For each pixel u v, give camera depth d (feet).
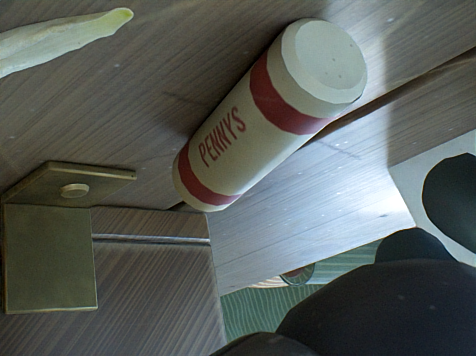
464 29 0.503
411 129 0.681
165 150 0.621
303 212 0.909
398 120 0.651
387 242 0.455
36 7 0.386
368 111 0.620
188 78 0.498
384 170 0.796
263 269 1.235
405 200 0.776
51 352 0.611
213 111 0.534
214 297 0.771
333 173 0.772
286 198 0.833
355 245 1.179
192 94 0.524
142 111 0.536
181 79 0.498
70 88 0.481
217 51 0.469
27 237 0.638
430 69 0.559
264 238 1.009
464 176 0.389
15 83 0.461
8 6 0.381
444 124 0.685
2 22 0.394
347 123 0.637
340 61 0.425
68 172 0.600
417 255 0.436
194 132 0.594
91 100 0.504
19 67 0.416
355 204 0.918
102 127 0.551
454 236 0.393
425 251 0.436
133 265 0.716
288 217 0.920
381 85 0.571
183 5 0.410
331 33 0.435
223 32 0.447
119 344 0.661
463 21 0.491
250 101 0.454
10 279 0.607
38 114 0.510
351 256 6.904
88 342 0.640
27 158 0.583
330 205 0.900
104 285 0.681
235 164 0.501
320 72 0.414
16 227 0.635
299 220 0.946
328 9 0.443
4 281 0.605
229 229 0.924
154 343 0.689
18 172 0.608
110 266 0.696
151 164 0.648
